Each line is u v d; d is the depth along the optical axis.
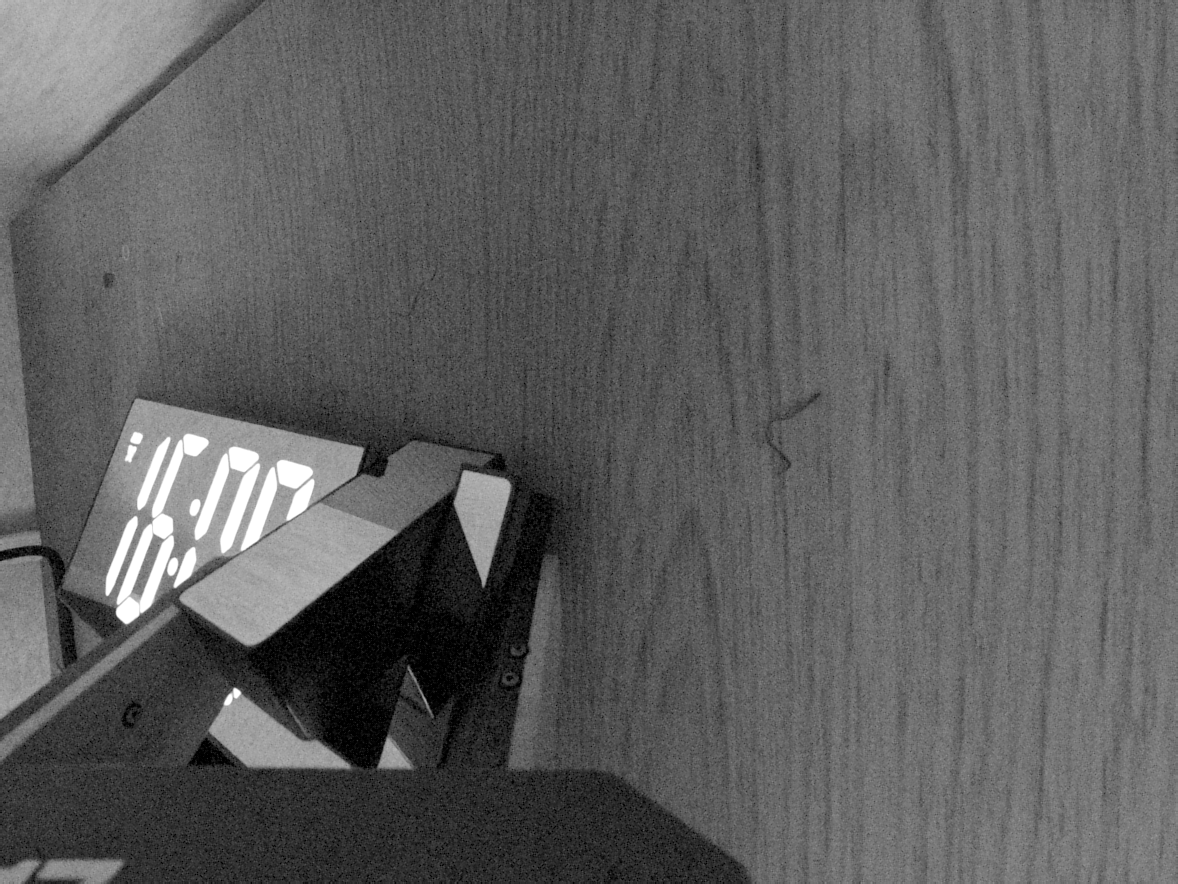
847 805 0.098
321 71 0.170
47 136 0.330
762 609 0.105
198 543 0.163
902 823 0.094
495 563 0.105
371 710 0.137
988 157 0.081
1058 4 0.076
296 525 0.117
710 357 0.107
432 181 0.146
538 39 0.124
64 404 0.335
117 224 0.269
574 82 0.120
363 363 0.168
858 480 0.094
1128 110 0.073
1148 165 0.072
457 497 0.115
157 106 0.236
